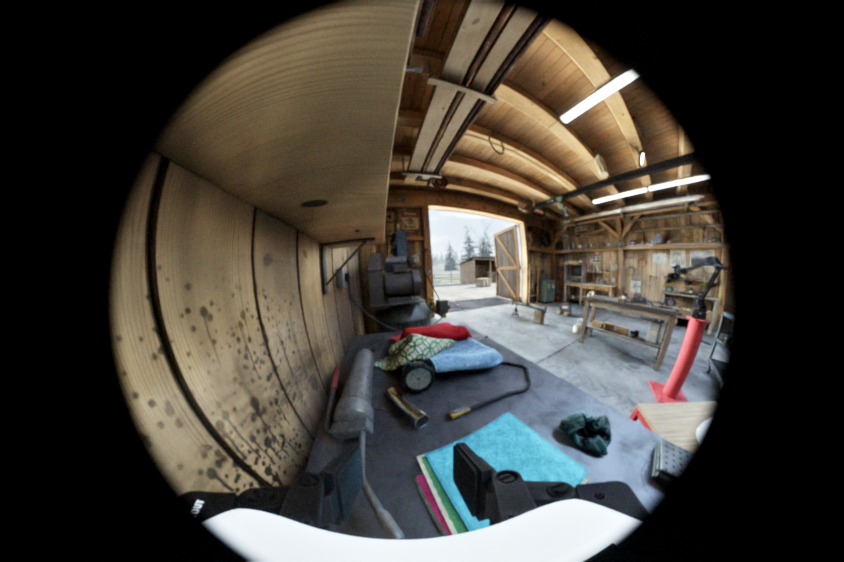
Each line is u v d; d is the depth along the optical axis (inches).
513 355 17.35
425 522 2.68
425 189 150.91
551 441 5.40
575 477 2.55
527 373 12.81
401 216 152.45
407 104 43.49
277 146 2.36
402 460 6.30
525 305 134.52
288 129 1.97
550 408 8.00
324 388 13.41
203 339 2.39
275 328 7.66
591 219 113.29
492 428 7.79
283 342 8.28
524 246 188.73
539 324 115.01
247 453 2.41
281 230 8.23
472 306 210.67
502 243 243.76
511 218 173.75
